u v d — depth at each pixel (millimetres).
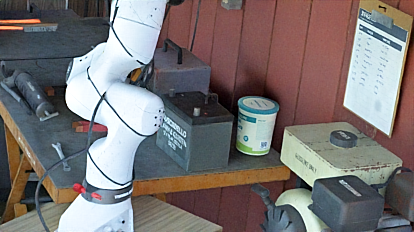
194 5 3447
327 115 2674
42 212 2296
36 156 2464
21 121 2674
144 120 2050
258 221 3093
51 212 2302
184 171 2485
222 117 2473
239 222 3219
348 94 2522
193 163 2479
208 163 2505
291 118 2859
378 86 2395
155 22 2096
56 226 2238
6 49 3281
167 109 2548
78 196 2192
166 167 2495
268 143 2650
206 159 2497
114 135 2086
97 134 2652
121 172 2145
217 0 3274
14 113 2725
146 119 2051
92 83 2097
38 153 2480
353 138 2114
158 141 2614
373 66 2409
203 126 2451
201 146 2472
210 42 3342
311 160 2082
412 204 1961
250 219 3144
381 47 2373
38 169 2453
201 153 2480
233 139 2737
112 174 2137
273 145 2971
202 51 3407
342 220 1868
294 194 2125
